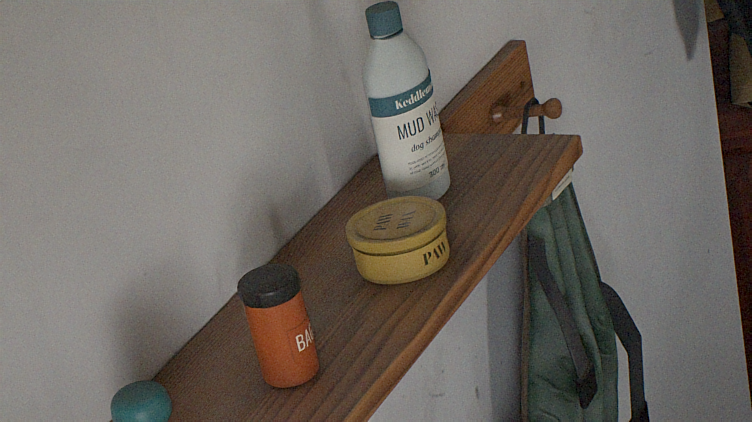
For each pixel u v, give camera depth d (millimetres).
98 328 1181
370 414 1139
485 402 1728
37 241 1121
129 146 1199
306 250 1359
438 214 1265
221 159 1298
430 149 1357
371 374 1156
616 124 1991
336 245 1353
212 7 1276
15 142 1096
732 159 2510
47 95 1121
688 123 2206
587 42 1901
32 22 1104
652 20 2072
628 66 2012
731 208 2541
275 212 1368
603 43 1942
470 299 1684
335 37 1432
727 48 2415
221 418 1156
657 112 2106
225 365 1222
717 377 2372
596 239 1958
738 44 2365
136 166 1207
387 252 1248
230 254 1316
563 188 1664
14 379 1109
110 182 1183
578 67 1883
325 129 1427
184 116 1253
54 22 1122
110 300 1191
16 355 1109
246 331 1261
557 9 1825
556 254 1668
